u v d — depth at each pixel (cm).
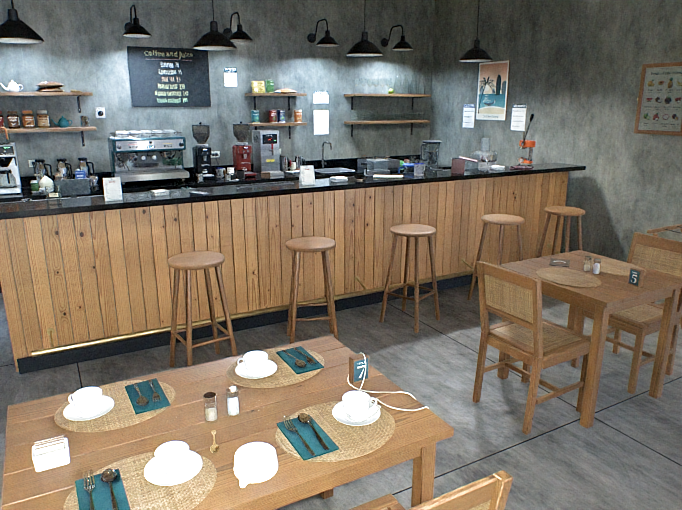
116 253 366.1
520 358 290.7
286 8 637.0
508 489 126.1
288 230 423.9
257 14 622.6
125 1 555.3
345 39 681.9
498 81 649.2
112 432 162.8
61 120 538.6
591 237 566.6
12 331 346.1
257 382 191.5
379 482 253.4
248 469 139.8
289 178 612.6
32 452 144.9
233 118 637.6
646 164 504.2
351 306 469.8
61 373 355.8
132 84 575.6
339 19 671.8
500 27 636.9
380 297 482.7
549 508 236.2
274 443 157.9
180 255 346.5
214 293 406.7
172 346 360.5
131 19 550.0
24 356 353.0
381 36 704.9
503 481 123.9
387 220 466.9
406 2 710.8
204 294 403.0
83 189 381.0
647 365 365.7
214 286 405.4
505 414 308.8
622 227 534.1
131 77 573.6
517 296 281.0
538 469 261.8
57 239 346.4
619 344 354.8
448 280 517.1
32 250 341.0
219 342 403.1
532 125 615.1
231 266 408.1
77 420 164.3
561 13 562.3
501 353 344.3
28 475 143.4
